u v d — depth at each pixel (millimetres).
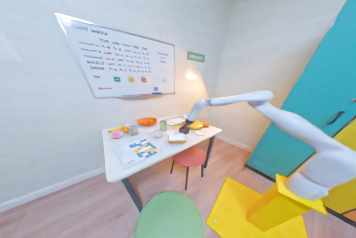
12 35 500
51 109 691
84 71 690
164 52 926
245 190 915
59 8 538
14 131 642
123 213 764
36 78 598
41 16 520
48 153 790
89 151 958
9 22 482
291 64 911
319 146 395
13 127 633
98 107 839
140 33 776
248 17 1037
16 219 735
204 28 1052
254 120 1297
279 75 993
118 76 811
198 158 841
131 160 514
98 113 859
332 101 573
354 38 474
